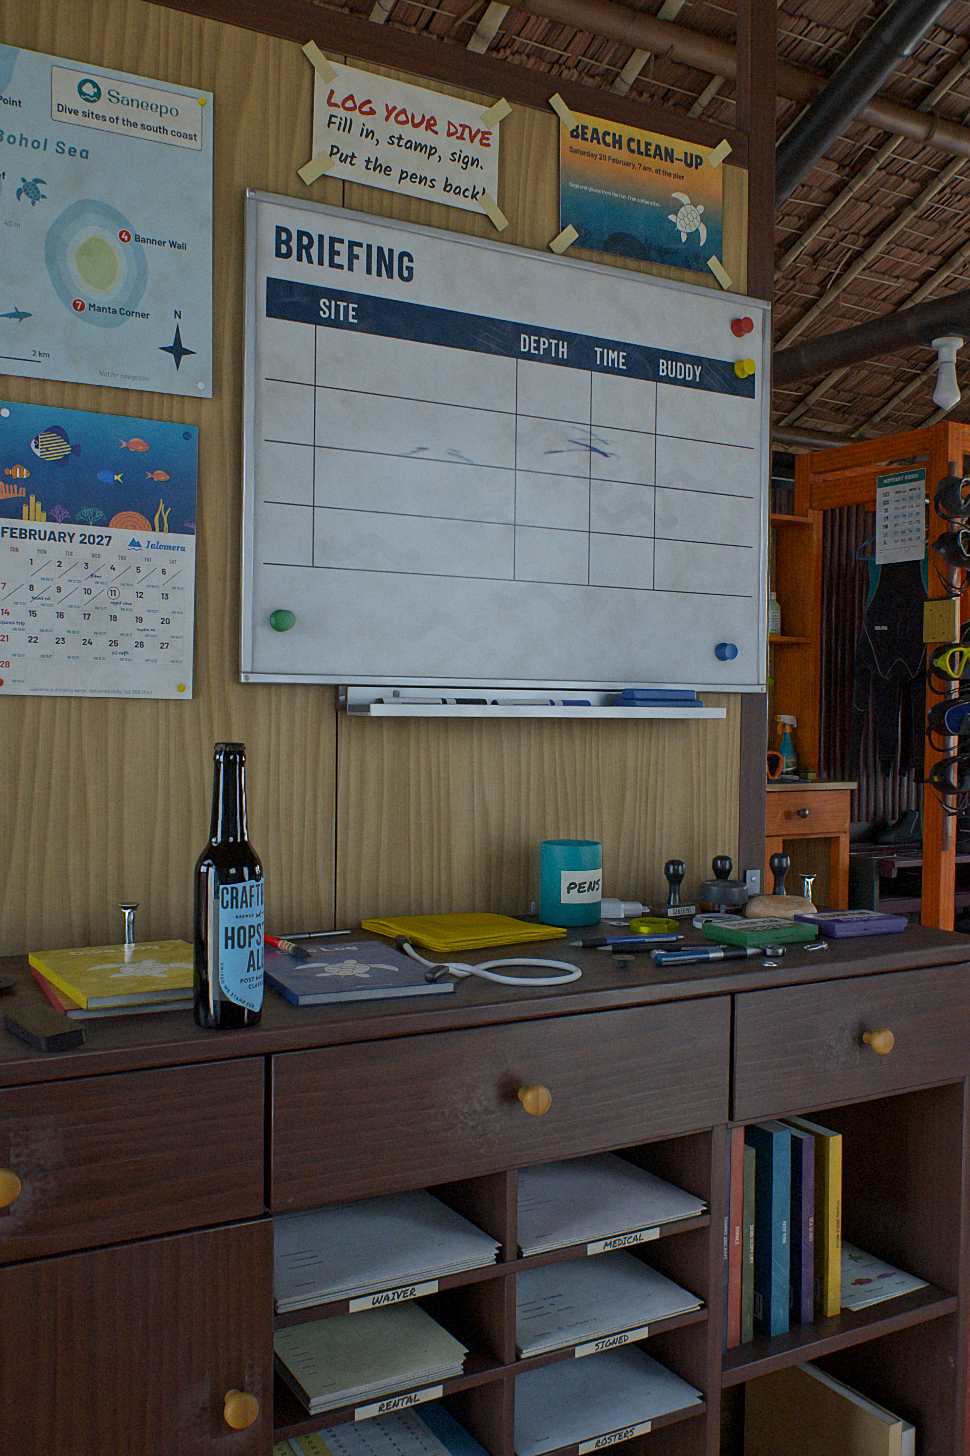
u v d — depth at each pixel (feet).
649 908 5.251
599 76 10.485
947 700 13.237
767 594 5.851
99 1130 3.166
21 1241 3.078
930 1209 4.958
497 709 4.853
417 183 4.908
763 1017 4.235
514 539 5.134
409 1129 3.594
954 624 13.181
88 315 4.311
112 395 4.374
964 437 13.436
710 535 5.629
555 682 5.231
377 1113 3.543
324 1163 3.468
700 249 5.595
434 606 4.963
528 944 4.563
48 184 4.234
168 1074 3.249
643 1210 4.145
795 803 13.962
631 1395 4.217
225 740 4.602
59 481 4.277
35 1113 3.088
